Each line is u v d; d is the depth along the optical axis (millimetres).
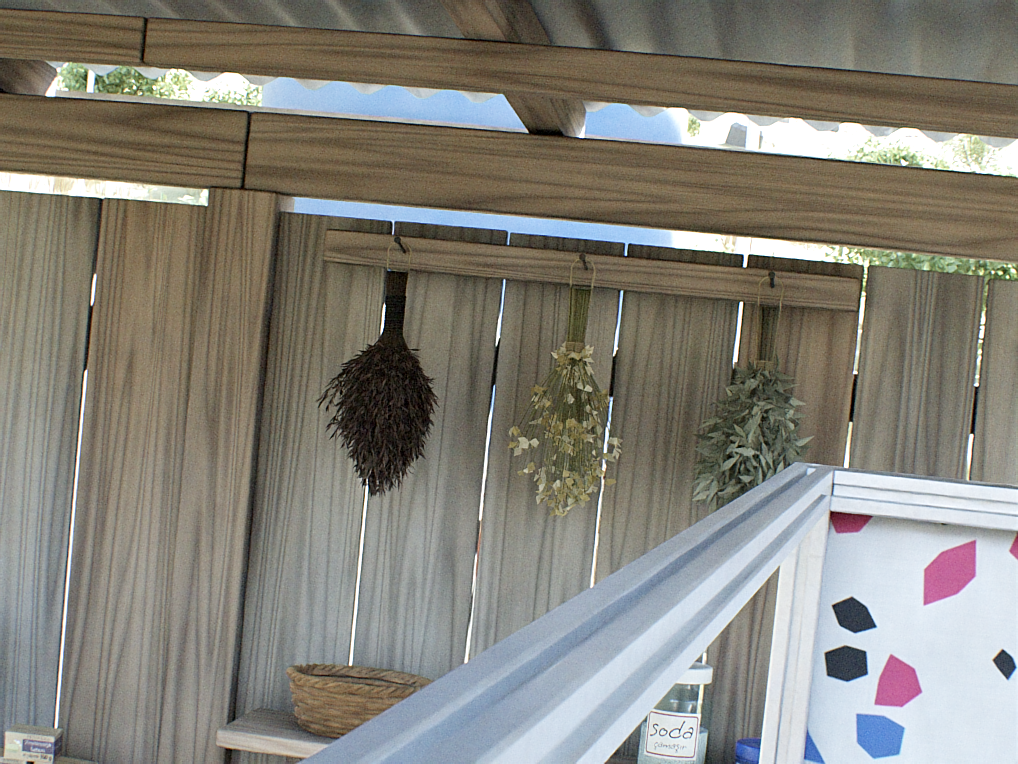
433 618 2792
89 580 2871
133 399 2858
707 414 2732
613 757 2731
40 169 2870
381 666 2805
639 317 2745
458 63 2347
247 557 2838
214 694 2826
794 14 2406
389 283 2686
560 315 2762
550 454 2632
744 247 4626
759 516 1078
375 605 2805
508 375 2774
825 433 2707
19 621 2887
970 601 1601
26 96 2873
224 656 2823
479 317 2779
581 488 2637
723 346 2728
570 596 2764
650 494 2745
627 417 2749
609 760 2709
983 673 1599
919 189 2679
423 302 2790
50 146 2867
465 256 2709
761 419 2585
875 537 1614
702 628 794
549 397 2693
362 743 421
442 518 2789
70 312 2870
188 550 2830
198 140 2833
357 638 2809
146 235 2853
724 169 2719
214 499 2823
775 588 2720
